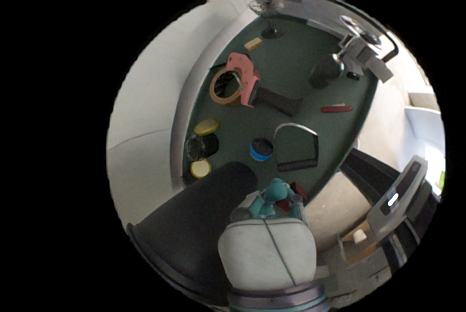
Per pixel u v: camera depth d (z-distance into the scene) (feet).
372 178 1.271
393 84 2.017
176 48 0.212
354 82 0.667
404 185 0.369
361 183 1.423
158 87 0.340
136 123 0.258
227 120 0.886
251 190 0.804
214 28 0.320
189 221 0.264
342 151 0.844
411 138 2.596
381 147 3.154
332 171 0.857
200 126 0.767
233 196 0.569
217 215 0.389
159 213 0.196
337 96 0.742
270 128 0.882
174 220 0.218
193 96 0.845
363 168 1.597
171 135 0.797
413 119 1.912
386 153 3.189
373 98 0.601
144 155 0.454
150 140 0.503
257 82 0.626
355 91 0.696
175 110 0.700
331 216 4.406
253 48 0.638
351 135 0.798
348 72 0.608
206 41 0.417
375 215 0.509
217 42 0.533
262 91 0.664
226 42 0.627
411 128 2.420
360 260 1.968
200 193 0.434
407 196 0.291
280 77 0.741
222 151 0.982
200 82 0.805
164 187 0.872
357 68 0.511
